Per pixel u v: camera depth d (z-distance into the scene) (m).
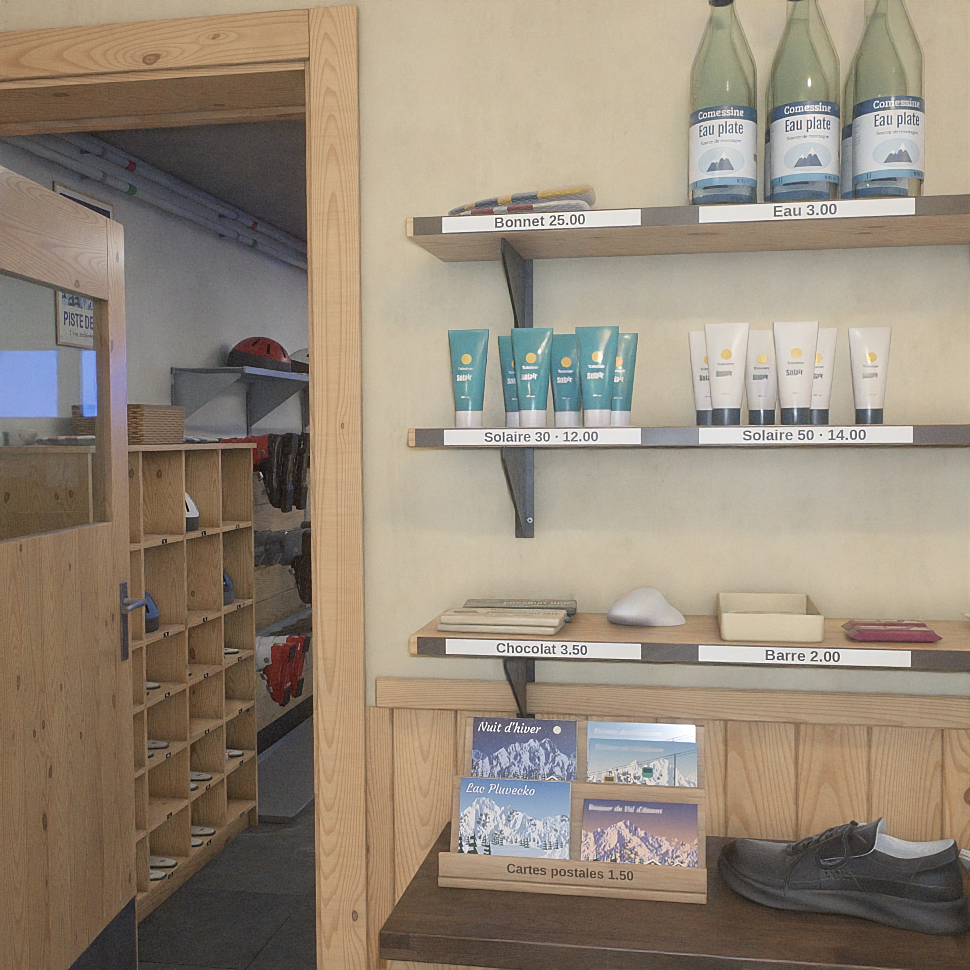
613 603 1.633
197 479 3.888
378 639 1.698
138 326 3.985
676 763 1.532
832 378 1.499
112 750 2.801
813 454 1.574
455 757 1.684
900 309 1.546
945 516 1.547
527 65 1.622
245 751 4.181
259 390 4.961
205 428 4.538
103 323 2.790
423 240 1.466
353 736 1.697
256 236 5.071
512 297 1.525
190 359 4.401
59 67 1.735
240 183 4.378
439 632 1.480
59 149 3.484
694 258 1.592
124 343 2.890
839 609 1.577
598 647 1.414
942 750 1.560
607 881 1.406
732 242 1.497
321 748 1.706
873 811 1.577
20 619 2.318
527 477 1.643
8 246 2.273
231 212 4.590
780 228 1.397
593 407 1.442
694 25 1.578
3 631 2.246
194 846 3.727
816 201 1.346
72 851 2.565
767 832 1.604
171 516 3.605
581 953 1.273
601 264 1.615
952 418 1.540
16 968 2.294
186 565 3.620
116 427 2.834
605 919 1.341
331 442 1.683
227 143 3.781
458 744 1.679
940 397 1.542
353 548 1.684
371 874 1.711
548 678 1.654
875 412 1.483
